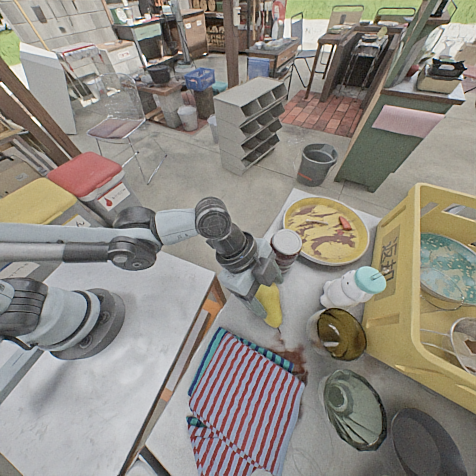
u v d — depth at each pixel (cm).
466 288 37.0
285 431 26.8
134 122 174.0
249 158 195.0
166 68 210.3
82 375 40.8
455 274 38.8
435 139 217.2
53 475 32.7
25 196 104.4
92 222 122.6
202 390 29.3
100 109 307.2
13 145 121.8
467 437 27.5
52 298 33.7
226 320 38.0
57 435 35.5
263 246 29.2
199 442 27.1
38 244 14.1
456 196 36.7
